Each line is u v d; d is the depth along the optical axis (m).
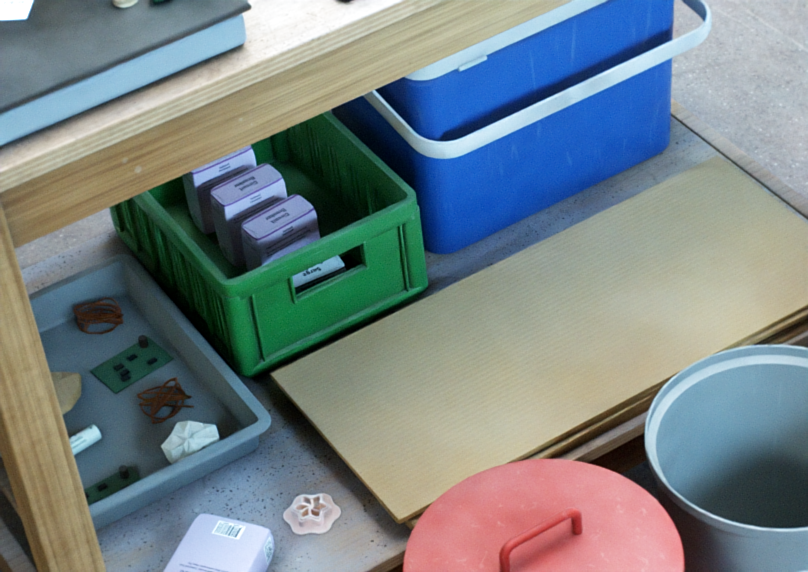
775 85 3.008
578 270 2.396
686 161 2.580
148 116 1.646
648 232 2.434
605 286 2.371
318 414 2.262
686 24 3.141
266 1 1.738
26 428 1.782
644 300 2.348
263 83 1.730
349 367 2.312
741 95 2.999
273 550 2.160
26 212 1.672
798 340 2.329
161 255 2.452
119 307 2.473
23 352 1.735
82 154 1.632
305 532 2.181
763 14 3.141
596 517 1.956
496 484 2.007
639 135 2.553
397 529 2.175
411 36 1.790
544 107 2.352
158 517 2.220
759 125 2.943
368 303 2.396
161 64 1.651
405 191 2.349
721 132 2.940
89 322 2.430
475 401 2.254
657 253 2.405
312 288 2.336
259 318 2.315
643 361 2.275
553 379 2.268
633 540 1.936
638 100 2.516
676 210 2.458
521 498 1.984
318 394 2.285
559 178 2.518
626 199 2.482
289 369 2.319
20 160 1.607
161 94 1.654
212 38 1.664
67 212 1.694
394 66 1.798
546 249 2.429
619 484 1.996
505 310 2.357
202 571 2.106
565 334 2.319
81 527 1.882
